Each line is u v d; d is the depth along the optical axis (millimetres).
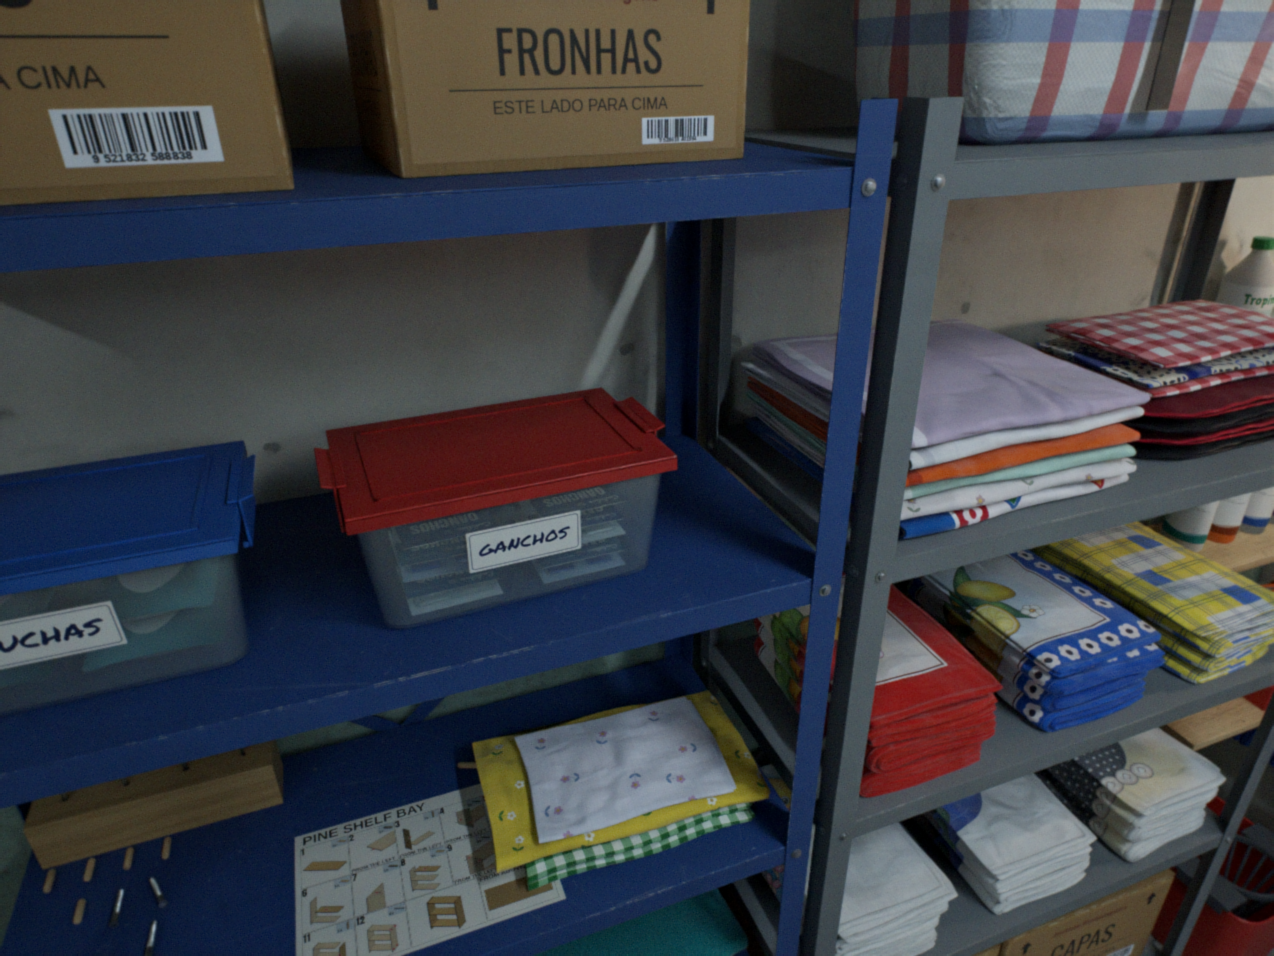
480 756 1108
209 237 527
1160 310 1266
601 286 1075
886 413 794
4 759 639
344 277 957
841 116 1098
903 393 789
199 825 1068
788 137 936
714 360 1137
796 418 1051
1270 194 1456
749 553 898
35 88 501
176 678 722
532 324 1063
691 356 1129
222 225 526
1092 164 760
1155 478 1050
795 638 1193
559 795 1023
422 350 1025
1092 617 1239
